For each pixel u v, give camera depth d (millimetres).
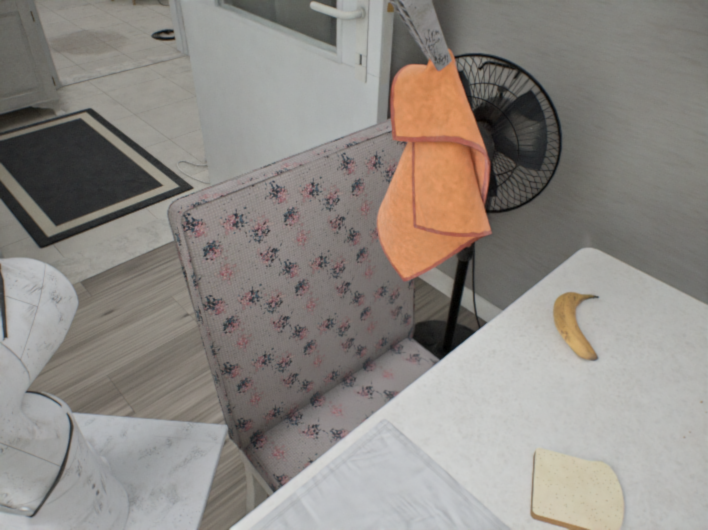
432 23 446
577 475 695
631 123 1329
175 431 876
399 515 663
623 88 1308
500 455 729
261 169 876
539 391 810
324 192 930
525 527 657
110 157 2792
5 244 2248
